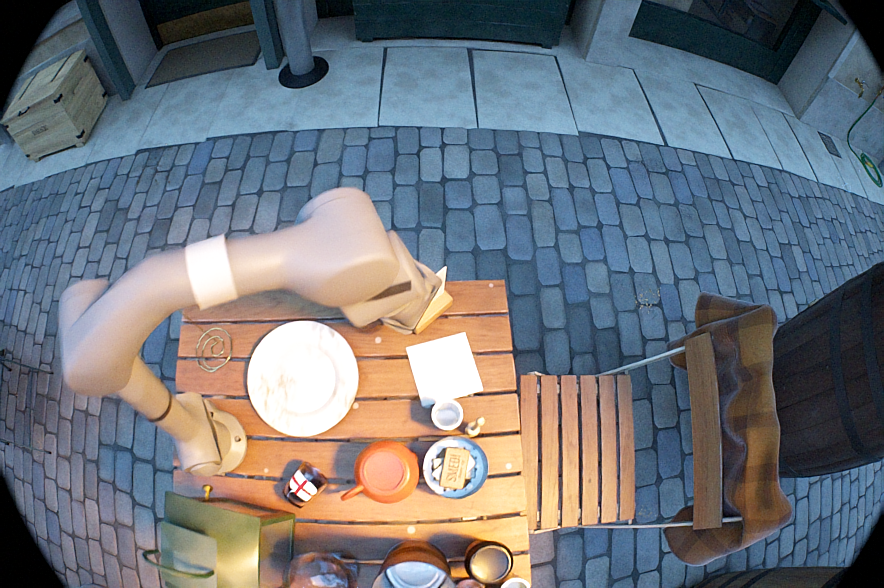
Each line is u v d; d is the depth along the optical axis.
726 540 0.617
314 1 2.076
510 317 1.547
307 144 1.799
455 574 0.588
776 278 1.705
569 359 1.495
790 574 0.758
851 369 0.735
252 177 1.716
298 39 1.742
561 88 2.041
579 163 1.846
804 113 2.205
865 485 1.268
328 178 1.729
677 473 1.342
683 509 0.802
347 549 0.593
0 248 1.502
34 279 1.450
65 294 0.235
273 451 0.646
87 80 1.626
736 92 2.264
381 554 0.595
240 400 0.674
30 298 1.407
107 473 1.175
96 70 1.730
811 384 0.889
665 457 1.364
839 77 1.797
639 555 1.220
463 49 2.119
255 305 0.742
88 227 1.584
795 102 2.274
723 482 0.683
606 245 1.687
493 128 1.890
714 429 0.732
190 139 1.799
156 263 0.240
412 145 1.819
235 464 0.620
